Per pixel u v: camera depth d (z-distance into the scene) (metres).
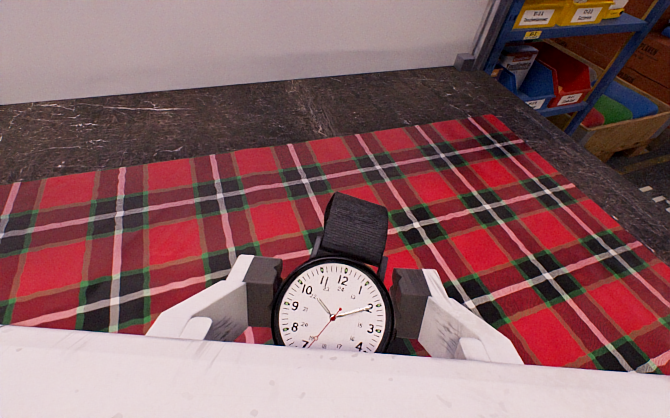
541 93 1.495
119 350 0.065
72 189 0.518
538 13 1.093
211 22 0.666
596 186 0.654
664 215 0.616
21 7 0.552
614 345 0.433
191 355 0.066
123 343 0.067
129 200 0.514
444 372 0.067
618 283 0.501
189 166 0.577
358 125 0.713
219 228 0.496
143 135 0.622
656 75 2.213
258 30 0.709
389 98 0.803
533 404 0.061
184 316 0.085
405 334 0.109
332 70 0.838
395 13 0.790
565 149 0.730
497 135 0.739
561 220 0.578
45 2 0.558
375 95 0.806
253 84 0.784
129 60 0.663
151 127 0.640
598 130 1.766
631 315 0.466
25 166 0.541
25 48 0.592
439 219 0.552
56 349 0.064
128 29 0.626
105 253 0.449
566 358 0.415
